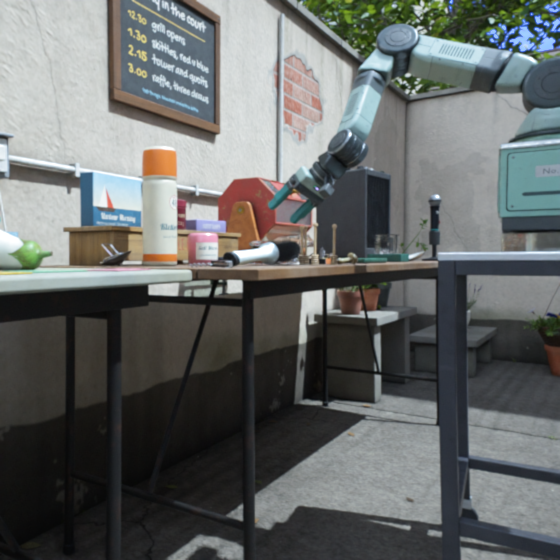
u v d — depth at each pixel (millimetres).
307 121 3093
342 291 3042
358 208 2595
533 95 1341
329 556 1483
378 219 2688
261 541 1557
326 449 2278
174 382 2126
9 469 1533
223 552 1498
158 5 2018
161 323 2060
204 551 1502
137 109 1946
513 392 3278
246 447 1185
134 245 1457
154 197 1333
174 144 2118
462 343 1615
